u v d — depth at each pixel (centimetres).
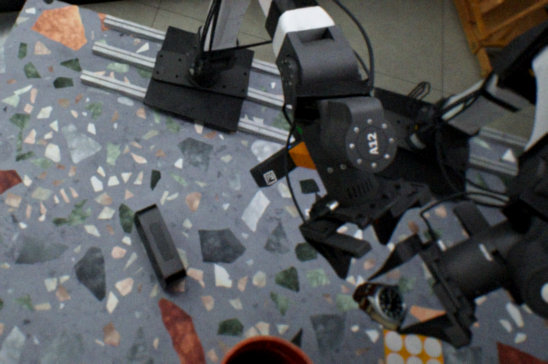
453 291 59.4
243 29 227.1
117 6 226.3
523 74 75.9
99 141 108.0
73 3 222.6
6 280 93.4
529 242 55.4
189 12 228.6
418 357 94.2
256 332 93.5
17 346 88.7
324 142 58.0
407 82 222.4
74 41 119.0
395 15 239.6
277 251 100.8
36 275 94.3
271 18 67.2
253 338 78.5
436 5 245.1
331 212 62.4
